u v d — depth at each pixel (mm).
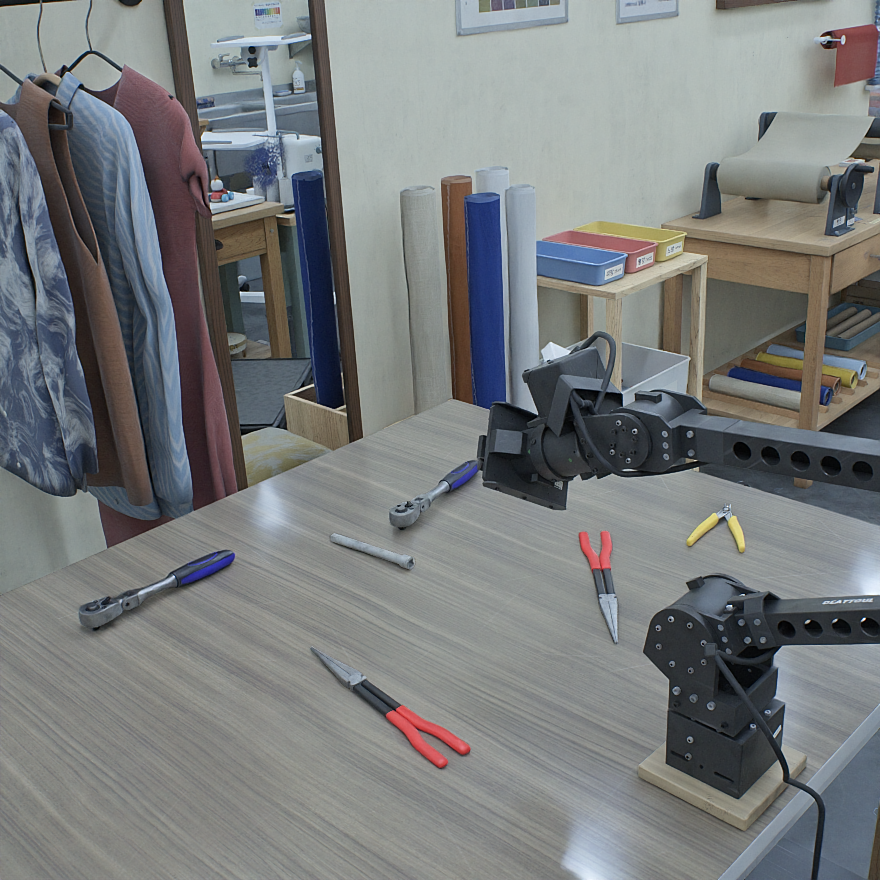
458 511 1686
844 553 1504
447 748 1180
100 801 1132
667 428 988
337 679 1306
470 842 1051
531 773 1136
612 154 3339
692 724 1069
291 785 1140
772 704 1085
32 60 1994
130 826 1096
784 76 3984
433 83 2732
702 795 1068
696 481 1734
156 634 1417
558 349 1166
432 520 1664
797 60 4026
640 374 3291
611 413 1027
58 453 1711
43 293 1548
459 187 2673
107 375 1680
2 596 1527
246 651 1371
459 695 1264
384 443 1941
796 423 3557
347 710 1250
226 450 1889
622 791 1103
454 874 1015
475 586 1482
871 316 4376
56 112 1596
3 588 2208
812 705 1209
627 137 3374
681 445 1001
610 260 2823
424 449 1907
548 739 1184
